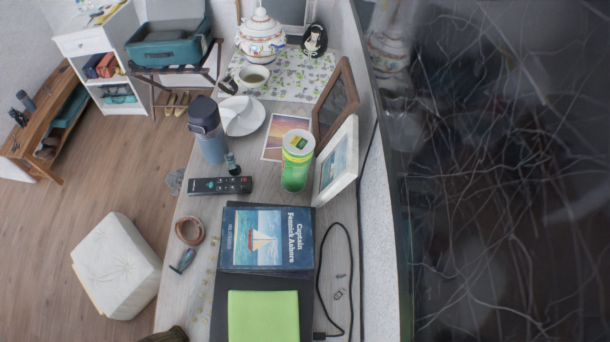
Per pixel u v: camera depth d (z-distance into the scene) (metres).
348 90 0.535
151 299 1.135
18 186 1.335
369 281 0.524
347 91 0.542
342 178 0.476
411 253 0.171
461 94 0.124
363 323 0.516
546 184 0.067
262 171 0.663
